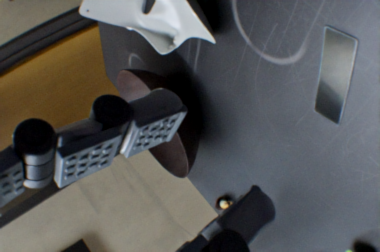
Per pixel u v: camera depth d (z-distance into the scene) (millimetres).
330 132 234
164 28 344
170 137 116
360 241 260
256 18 238
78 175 89
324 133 241
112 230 1238
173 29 340
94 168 93
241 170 400
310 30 200
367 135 201
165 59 414
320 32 193
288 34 219
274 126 294
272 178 346
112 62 620
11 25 1811
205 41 315
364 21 159
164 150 515
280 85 258
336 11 173
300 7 196
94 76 2410
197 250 75
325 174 264
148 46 436
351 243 274
